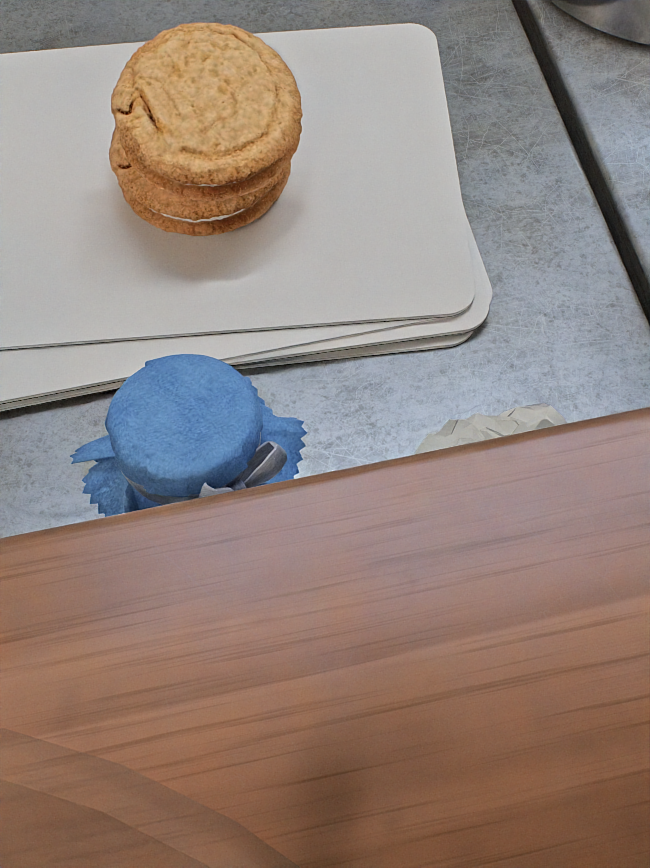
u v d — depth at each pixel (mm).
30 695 312
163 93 636
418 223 686
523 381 651
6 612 323
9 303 670
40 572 328
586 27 776
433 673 311
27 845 294
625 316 669
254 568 327
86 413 651
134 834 294
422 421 642
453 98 750
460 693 308
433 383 652
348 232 685
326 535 330
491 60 765
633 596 319
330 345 655
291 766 301
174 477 469
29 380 649
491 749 301
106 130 728
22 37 789
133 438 475
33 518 622
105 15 796
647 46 766
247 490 339
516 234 698
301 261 676
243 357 654
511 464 339
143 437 475
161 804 297
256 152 633
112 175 711
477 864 288
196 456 470
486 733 303
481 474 338
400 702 308
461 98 750
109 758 303
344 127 722
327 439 638
